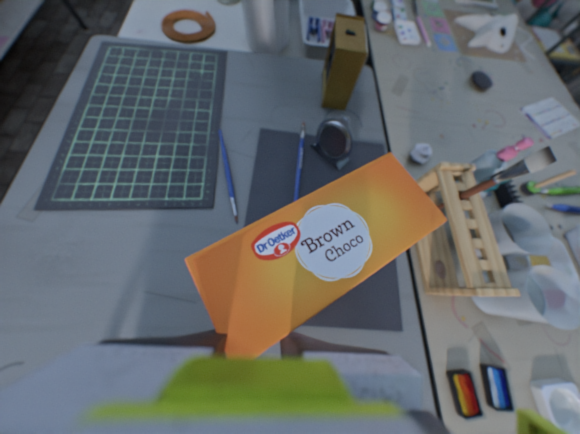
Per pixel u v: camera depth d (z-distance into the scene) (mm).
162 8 505
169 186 304
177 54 398
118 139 322
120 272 261
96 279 255
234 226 298
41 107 1162
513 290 253
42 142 309
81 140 314
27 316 235
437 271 339
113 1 1534
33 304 240
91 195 287
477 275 262
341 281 107
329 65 348
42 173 293
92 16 1455
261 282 103
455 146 454
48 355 225
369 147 371
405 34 575
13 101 1155
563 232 407
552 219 415
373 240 117
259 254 107
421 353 267
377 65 521
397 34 570
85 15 1453
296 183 318
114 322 242
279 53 496
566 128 516
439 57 562
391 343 267
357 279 108
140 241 276
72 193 285
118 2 1536
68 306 243
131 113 341
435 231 365
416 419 57
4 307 236
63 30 1379
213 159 328
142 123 336
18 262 253
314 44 460
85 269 258
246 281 102
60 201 280
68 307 242
